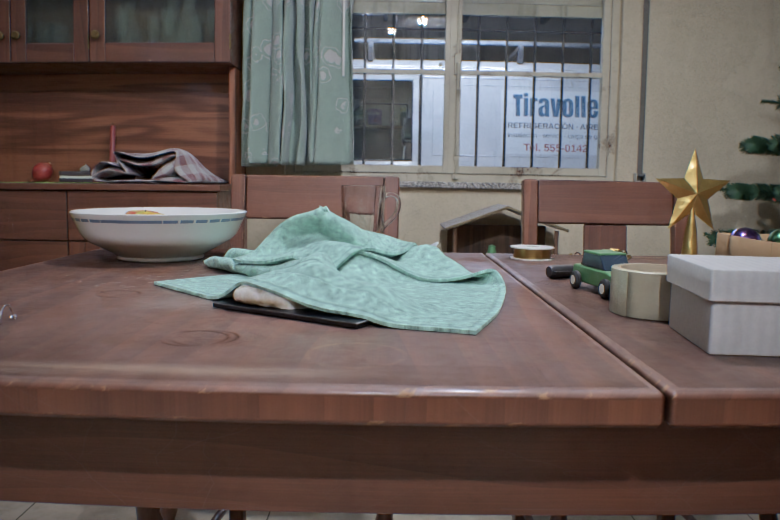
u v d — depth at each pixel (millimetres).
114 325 616
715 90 2615
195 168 2280
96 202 2193
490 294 802
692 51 2599
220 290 797
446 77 2642
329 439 524
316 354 527
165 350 529
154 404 441
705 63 2604
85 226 1043
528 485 528
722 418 441
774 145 2121
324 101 2390
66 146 2617
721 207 2666
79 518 1763
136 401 441
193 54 2326
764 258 620
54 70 2502
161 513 1186
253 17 2380
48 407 442
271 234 976
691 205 1196
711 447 524
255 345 552
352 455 525
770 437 523
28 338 558
